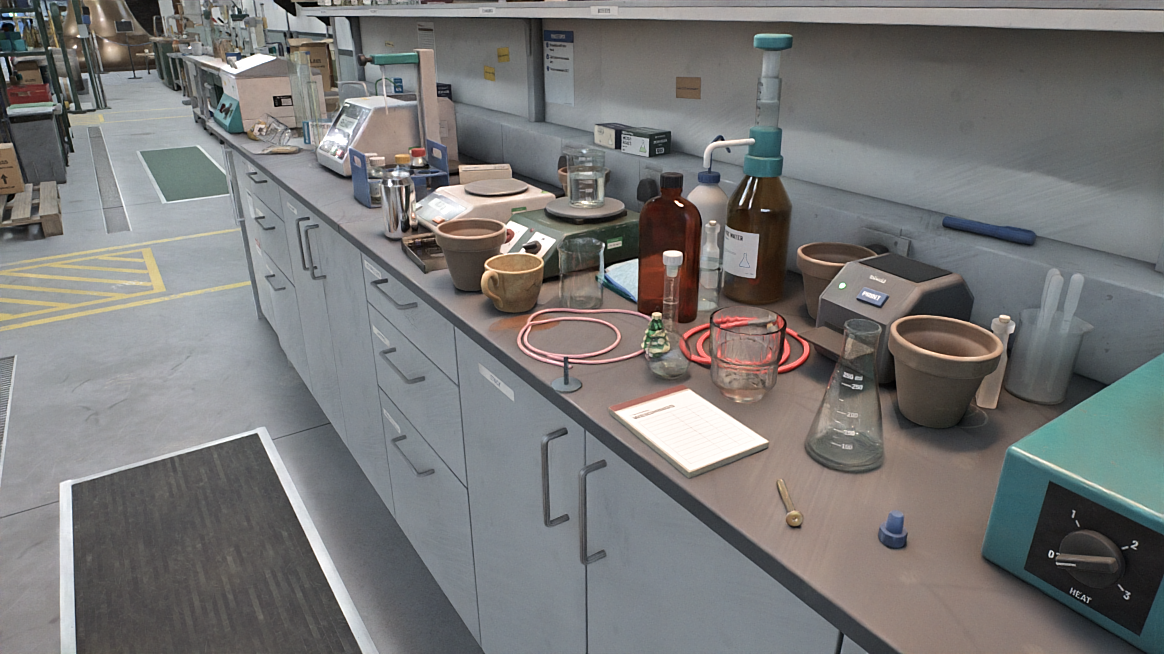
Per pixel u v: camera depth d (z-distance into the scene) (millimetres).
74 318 3392
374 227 1543
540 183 1932
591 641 1051
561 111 2006
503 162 2098
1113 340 874
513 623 1312
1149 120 893
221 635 1662
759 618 714
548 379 909
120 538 1964
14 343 3133
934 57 1105
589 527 977
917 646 525
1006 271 966
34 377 2840
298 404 2654
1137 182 919
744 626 737
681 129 1617
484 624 1457
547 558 1118
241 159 2911
